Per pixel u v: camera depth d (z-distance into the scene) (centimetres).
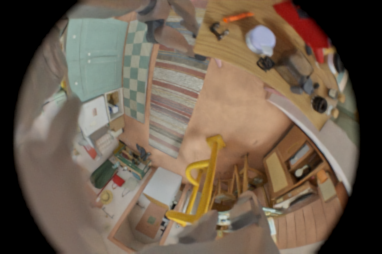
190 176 136.5
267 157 102.9
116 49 77.1
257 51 15.8
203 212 58.5
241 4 7.8
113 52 76.4
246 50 17.8
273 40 10.0
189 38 67.0
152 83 111.3
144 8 12.3
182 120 130.0
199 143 143.5
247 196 7.8
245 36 15.1
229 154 135.8
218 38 17.2
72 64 37.5
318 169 27.4
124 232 186.3
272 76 18.8
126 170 201.0
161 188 186.7
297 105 18.8
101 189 154.3
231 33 16.1
